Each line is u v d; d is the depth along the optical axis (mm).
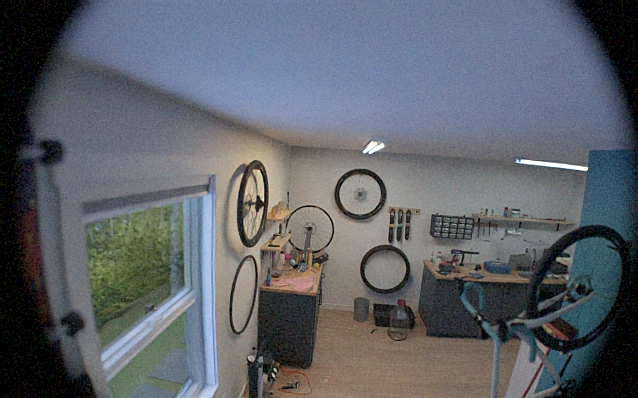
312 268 3363
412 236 3994
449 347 3352
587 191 1621
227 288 1962
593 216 1554
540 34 400
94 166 759
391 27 457
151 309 3489
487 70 598
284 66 699
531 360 1014
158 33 510
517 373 2226
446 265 3353
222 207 1788
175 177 1241
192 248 1650
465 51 517
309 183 3995
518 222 3878
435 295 3464
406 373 2868
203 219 1646
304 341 2806
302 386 2607
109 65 694
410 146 2733
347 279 4125
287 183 3861
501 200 3859
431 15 404
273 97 1055
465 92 790
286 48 582
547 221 3636
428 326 3542
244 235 1958
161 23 467
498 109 939
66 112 657
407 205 3948
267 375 2497
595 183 1553
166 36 526
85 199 772
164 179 1158
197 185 1489
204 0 395
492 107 922
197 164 1389
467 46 494
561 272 3578
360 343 3384
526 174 3794
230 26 486
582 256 1617
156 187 1131
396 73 691
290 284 2848
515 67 555
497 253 3948
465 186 3869
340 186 3884
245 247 2299
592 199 1573
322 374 2799
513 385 2243
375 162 3906
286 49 588
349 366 2950
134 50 595
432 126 1449
